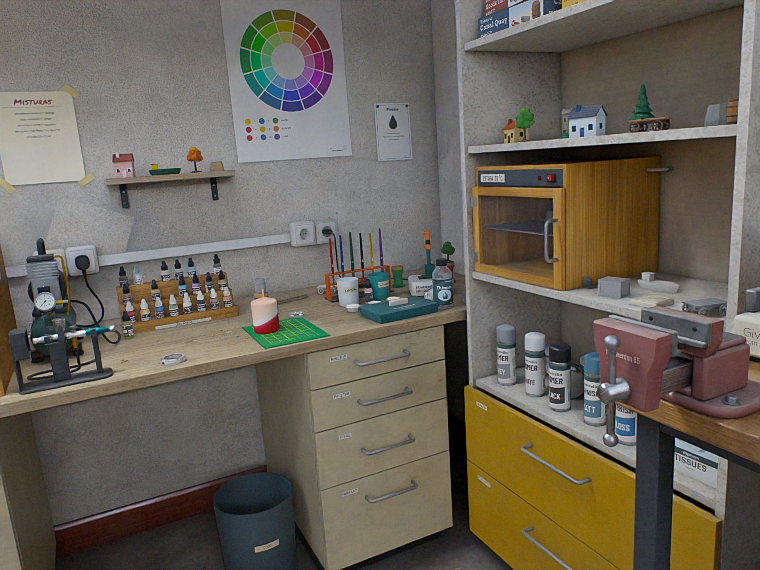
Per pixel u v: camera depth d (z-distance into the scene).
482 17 1.498
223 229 2.021
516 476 1.559
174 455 2.068
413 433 1.724
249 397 2.157
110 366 1.424
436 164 2.351
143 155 1.874
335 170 2.167
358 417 1.633
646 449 0.783
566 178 1.307
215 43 1.916
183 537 2.001
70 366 1.426
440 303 1.737
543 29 1.326
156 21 1.830
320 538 1.683
